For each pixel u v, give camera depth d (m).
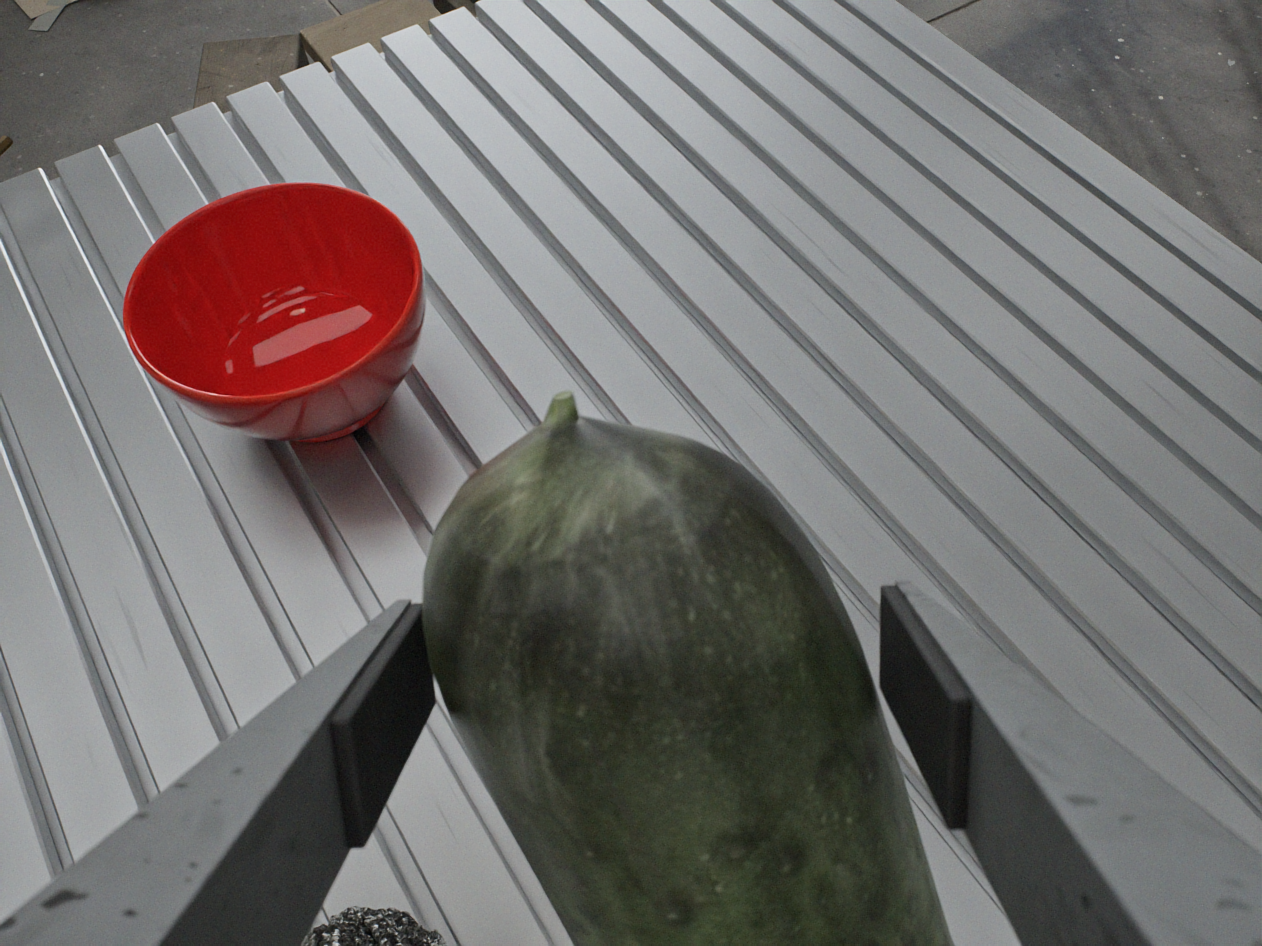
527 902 0.409
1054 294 0.595
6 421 0.555
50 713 0.451
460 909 0.407
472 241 0.634
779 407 0.559
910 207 0.636
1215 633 0.475
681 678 0.094
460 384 0.556
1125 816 0.071
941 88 0.703
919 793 0.445
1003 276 0.603
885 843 0.116
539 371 0.561
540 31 0.737
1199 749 0.456
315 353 0.545
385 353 0.461
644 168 0.655
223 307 0.534
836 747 0.107
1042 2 2.294
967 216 0.631
